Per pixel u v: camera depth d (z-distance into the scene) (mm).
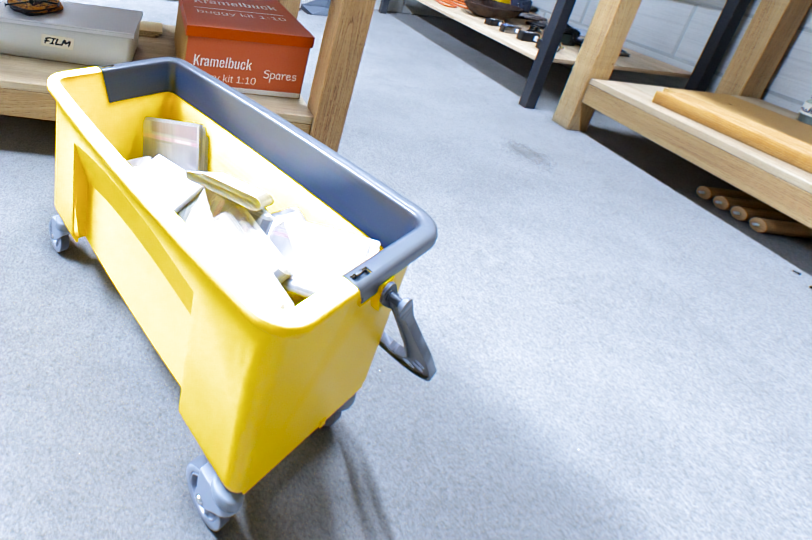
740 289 965
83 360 674
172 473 558
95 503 523
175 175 748
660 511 577
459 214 1100
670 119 1312
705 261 1038
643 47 1985
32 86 1063
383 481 574
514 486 585
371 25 2701
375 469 585
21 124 1260
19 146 1162
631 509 575
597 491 590
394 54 2224
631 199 1245
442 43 2504
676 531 559
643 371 759
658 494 594
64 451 567
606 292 915
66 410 610
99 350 691
